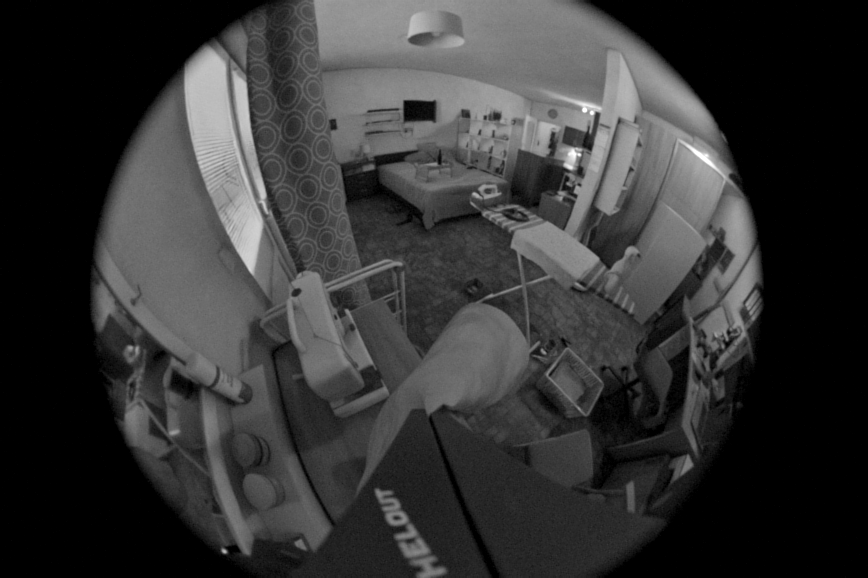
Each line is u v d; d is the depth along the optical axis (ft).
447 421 0.216
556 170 9.827
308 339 1.078
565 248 2.944
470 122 10.577
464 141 12.731
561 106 9.886
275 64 0.487
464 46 3.722
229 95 1.218
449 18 1.185
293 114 0.894
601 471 2.338
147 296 0.330
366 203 10.769
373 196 11.502
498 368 0.514
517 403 3.946
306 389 1.600
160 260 0.459
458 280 6.548
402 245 7.815
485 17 1.499
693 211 2.377
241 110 2.114
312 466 1.119
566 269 2.557
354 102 7.479
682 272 2.992
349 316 1.938
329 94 6.404
